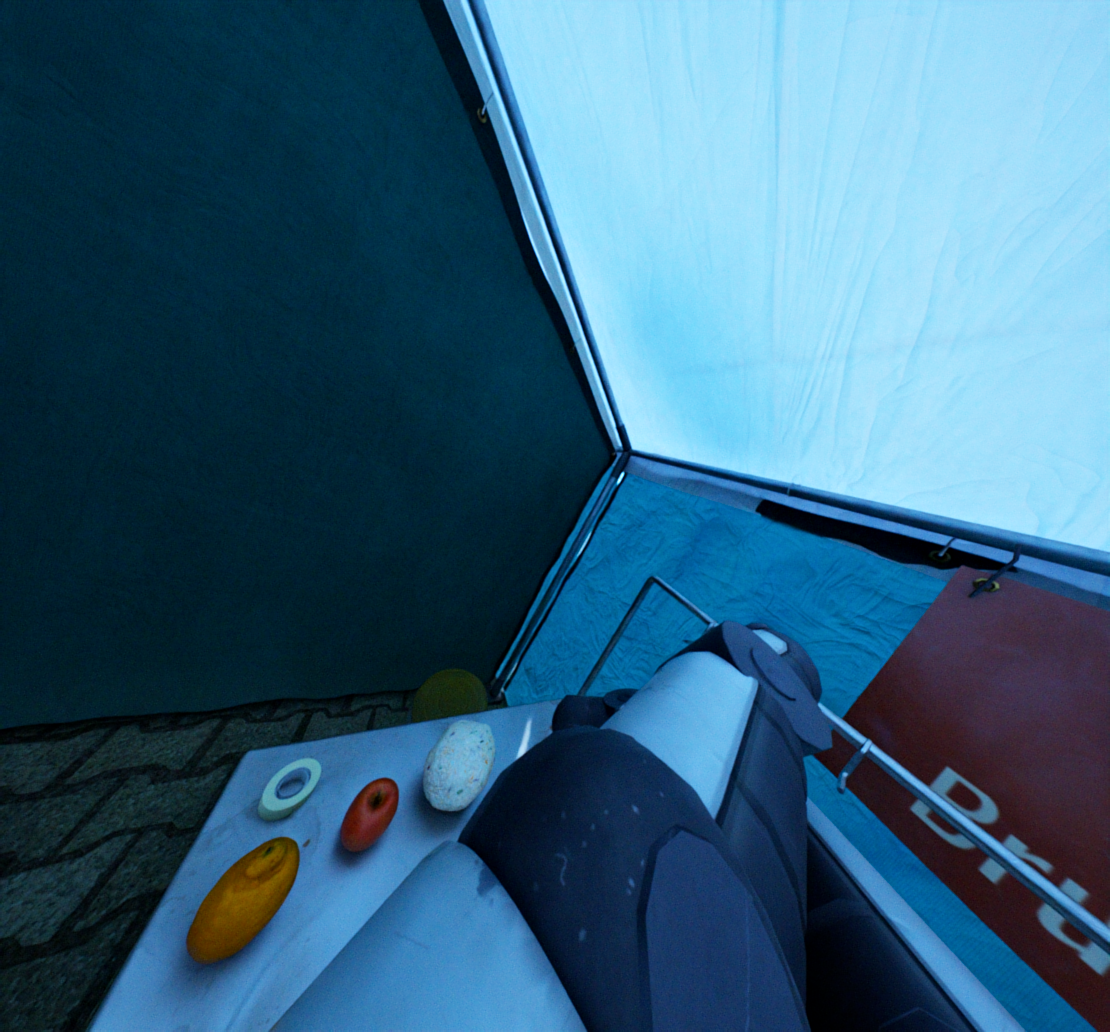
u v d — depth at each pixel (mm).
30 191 447
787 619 617
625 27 399
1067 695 329
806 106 310
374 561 924
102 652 683
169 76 465
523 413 978
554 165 666
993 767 345
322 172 579
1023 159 244
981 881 327
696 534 884
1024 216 260
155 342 559
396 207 637
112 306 521
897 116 274
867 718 437
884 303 361
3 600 575
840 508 577
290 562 807
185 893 251
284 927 259
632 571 1036
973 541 432
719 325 557
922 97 259
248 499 703
